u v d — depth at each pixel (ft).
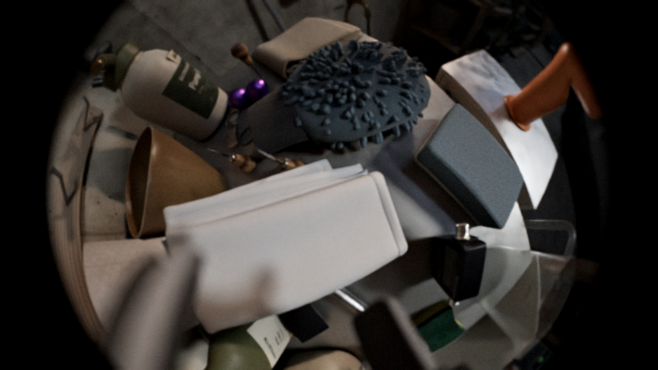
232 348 0.300
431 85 0.662
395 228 0.497
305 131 0.620
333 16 1.594
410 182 0.652
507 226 0.516
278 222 0.406
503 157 0.416
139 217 0.415
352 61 0.567
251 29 1.261
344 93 0.542
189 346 0.343
